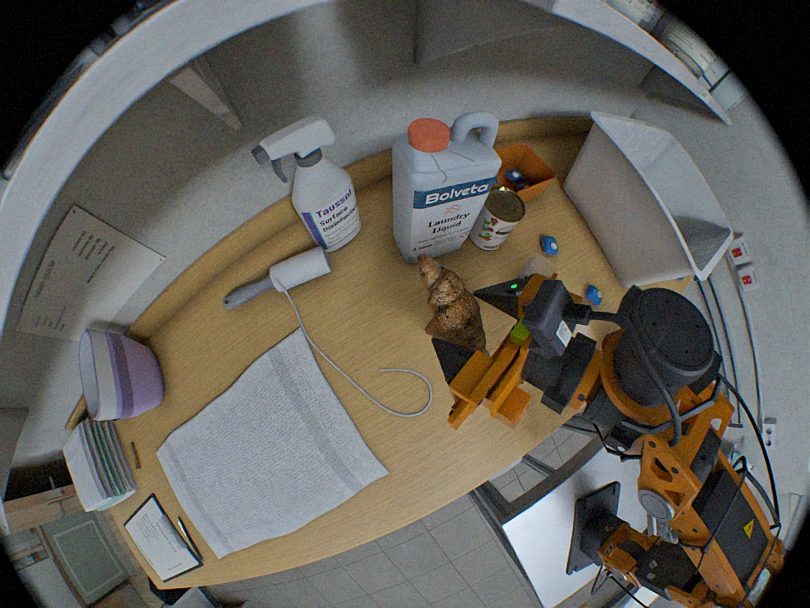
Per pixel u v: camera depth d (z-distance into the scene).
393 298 0.454
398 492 0.426
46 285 0.131
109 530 1.147
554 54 0.218
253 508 0.415
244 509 0.414
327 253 0.461
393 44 0.186
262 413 0.431
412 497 0.425
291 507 0.416
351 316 0.451
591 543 0.332
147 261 0.297
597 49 0.175
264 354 0.439
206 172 0.251
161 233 0.281
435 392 0.441
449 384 0.218
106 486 0.311
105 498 0.291
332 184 0.301
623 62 0.190
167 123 0.141
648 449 0.110
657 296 0.101
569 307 0.138
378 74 0.235
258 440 0.427
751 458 0.361
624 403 0.123
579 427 0.562
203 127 0.183
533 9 0.059
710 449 0.086
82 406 0.373
